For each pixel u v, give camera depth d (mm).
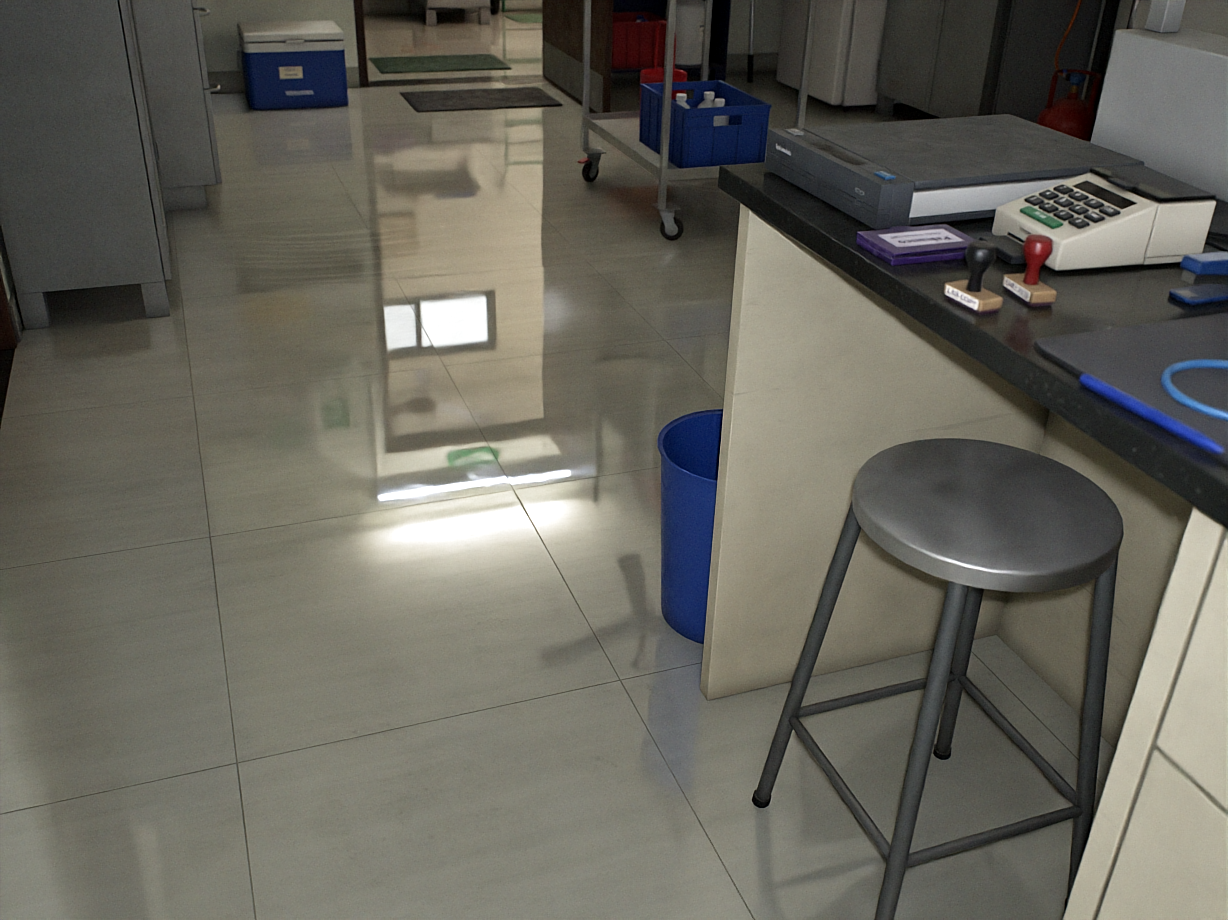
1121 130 1564
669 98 3644
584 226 4005
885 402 1727
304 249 3706
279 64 5252
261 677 1905
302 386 2847
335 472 2490
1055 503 1333
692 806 1690
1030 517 1305
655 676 1940
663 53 5905
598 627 2051
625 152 4030
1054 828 1677
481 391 2856
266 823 1635
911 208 1278
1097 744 1419
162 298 3170
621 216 4117
